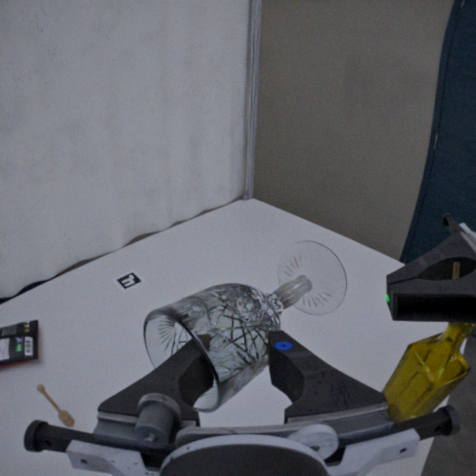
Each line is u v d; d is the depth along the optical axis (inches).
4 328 18.49
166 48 26.53
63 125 22.53
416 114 54.81
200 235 34.87
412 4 44.16
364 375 19.21
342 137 70.91
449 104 48.07
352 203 75.87
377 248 74.84
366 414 3.83
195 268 29.55
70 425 14.33
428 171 57.85
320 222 85.53
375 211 71.77
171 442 3.53
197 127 34.10
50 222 25.24
